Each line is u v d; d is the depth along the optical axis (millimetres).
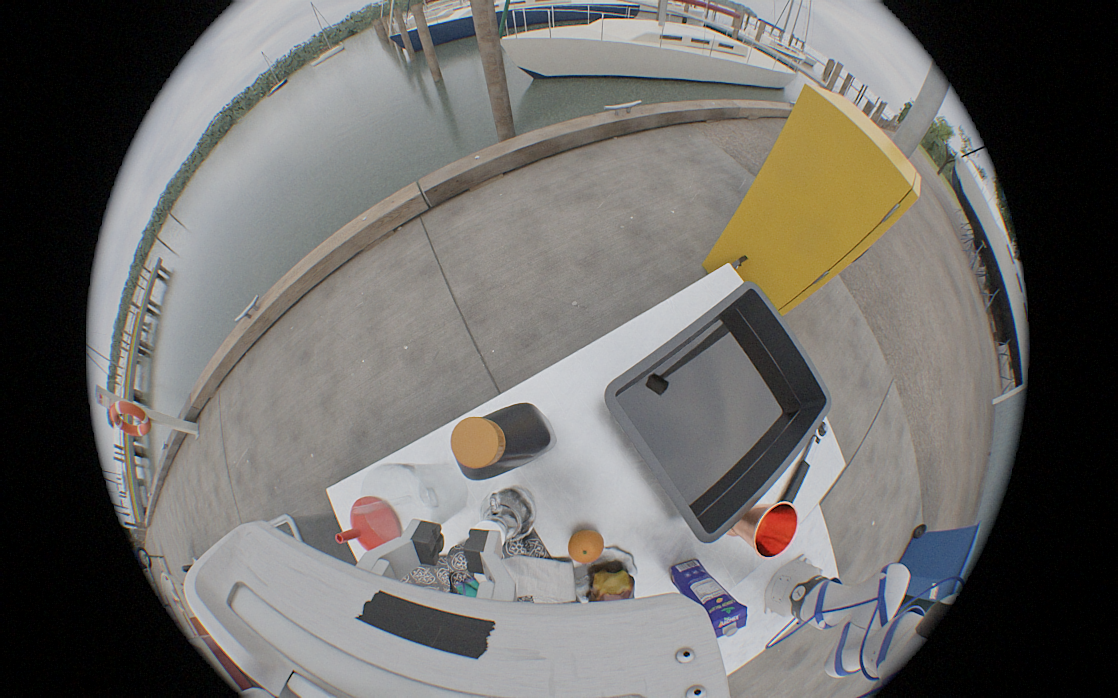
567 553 356
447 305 1413
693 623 56
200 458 1093
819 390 343
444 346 1343
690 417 402
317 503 1083
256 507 1029
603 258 1463
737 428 392
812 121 443
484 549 104
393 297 1448
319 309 1462
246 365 1369
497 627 59
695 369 425
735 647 365
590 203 1594
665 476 319
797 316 1322
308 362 1349
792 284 888
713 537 287
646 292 1392
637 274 1426
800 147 546
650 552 349
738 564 325
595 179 1666
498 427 217
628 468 393
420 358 1328
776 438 380
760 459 367
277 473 1124
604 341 456
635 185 1642
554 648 53
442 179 1482
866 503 905
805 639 633
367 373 1314
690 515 300
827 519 935
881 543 753
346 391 1286
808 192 620
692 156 1761
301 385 1304
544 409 426
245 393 1297
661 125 1825
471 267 1479
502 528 239
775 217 811
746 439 385
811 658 522
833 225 592
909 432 981
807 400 376
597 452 403
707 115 1858
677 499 309
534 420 266
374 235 1503
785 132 560
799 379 379
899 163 279
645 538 357
